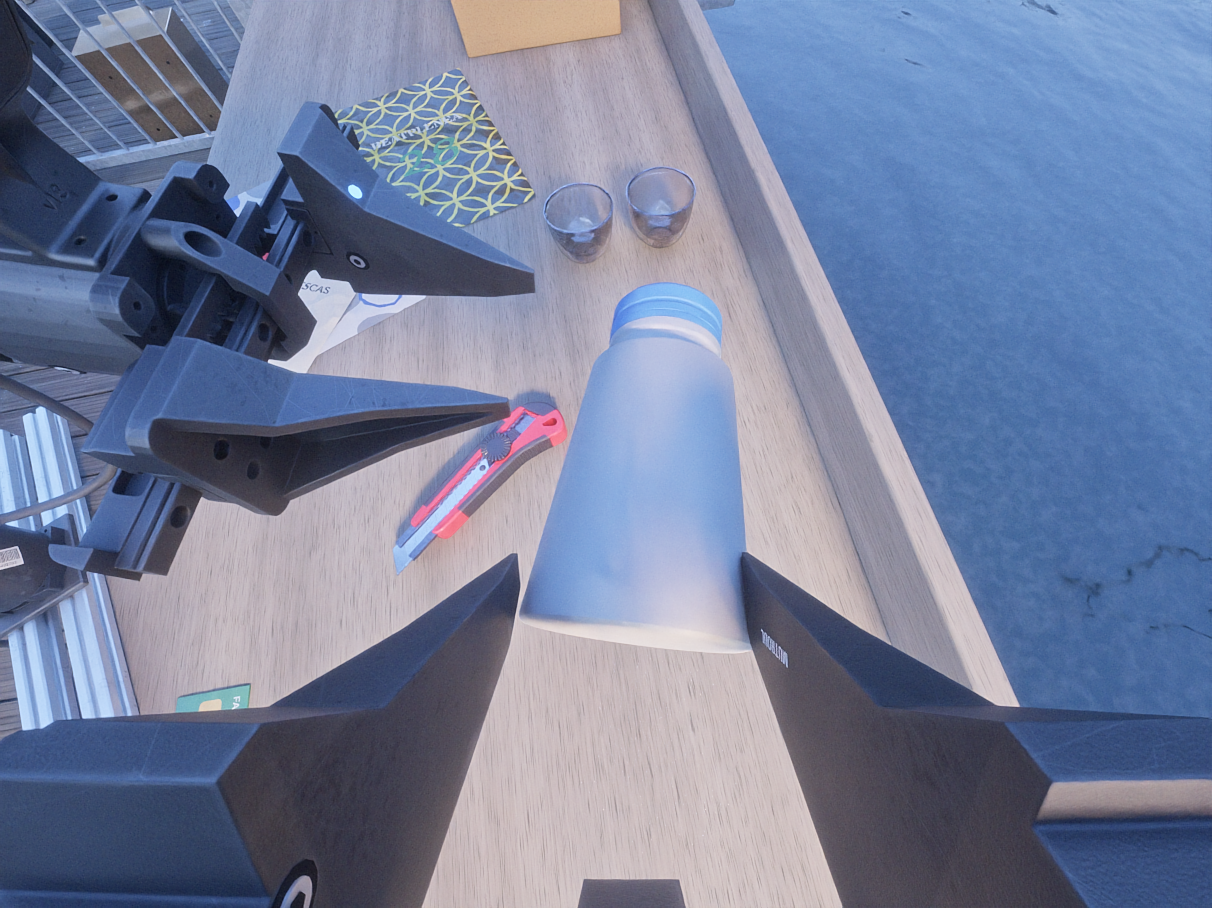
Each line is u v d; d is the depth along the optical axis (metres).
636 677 0.337
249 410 0.121
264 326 0.154
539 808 0.310
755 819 0.300
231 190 0.575
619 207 0.521
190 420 0.112
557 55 0.644
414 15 0.709
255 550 0.391
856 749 0.072
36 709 0.336
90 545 0.118
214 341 0.147
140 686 0.354
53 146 0.121
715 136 0.502
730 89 0.464
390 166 0.570
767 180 0.411
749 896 0.285
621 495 0.117
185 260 0.132
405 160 0.573
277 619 0.368
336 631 0.362
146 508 0.124
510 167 0.555
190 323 0.133
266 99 0.647
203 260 0.132
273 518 0.402
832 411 0.357
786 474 0.389
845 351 0.339
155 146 1.876
